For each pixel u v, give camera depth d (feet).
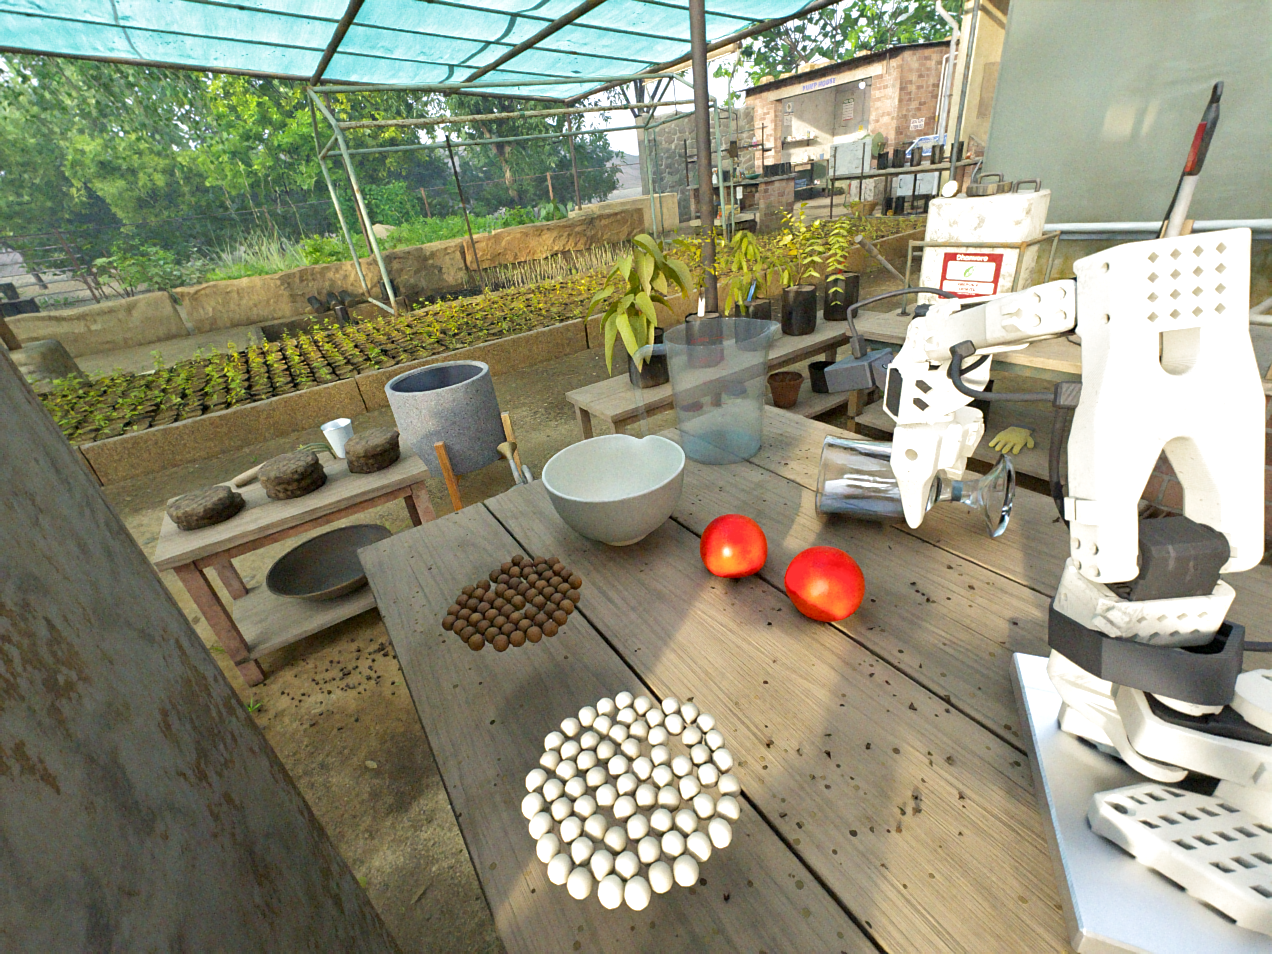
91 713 1.080
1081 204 9.152
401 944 3.207
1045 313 0.877
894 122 34.186
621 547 1.756
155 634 1.487
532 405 10.826
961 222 6.325
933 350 1.228
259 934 1.383
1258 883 0.744
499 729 1.217
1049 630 0.943
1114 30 8.204
